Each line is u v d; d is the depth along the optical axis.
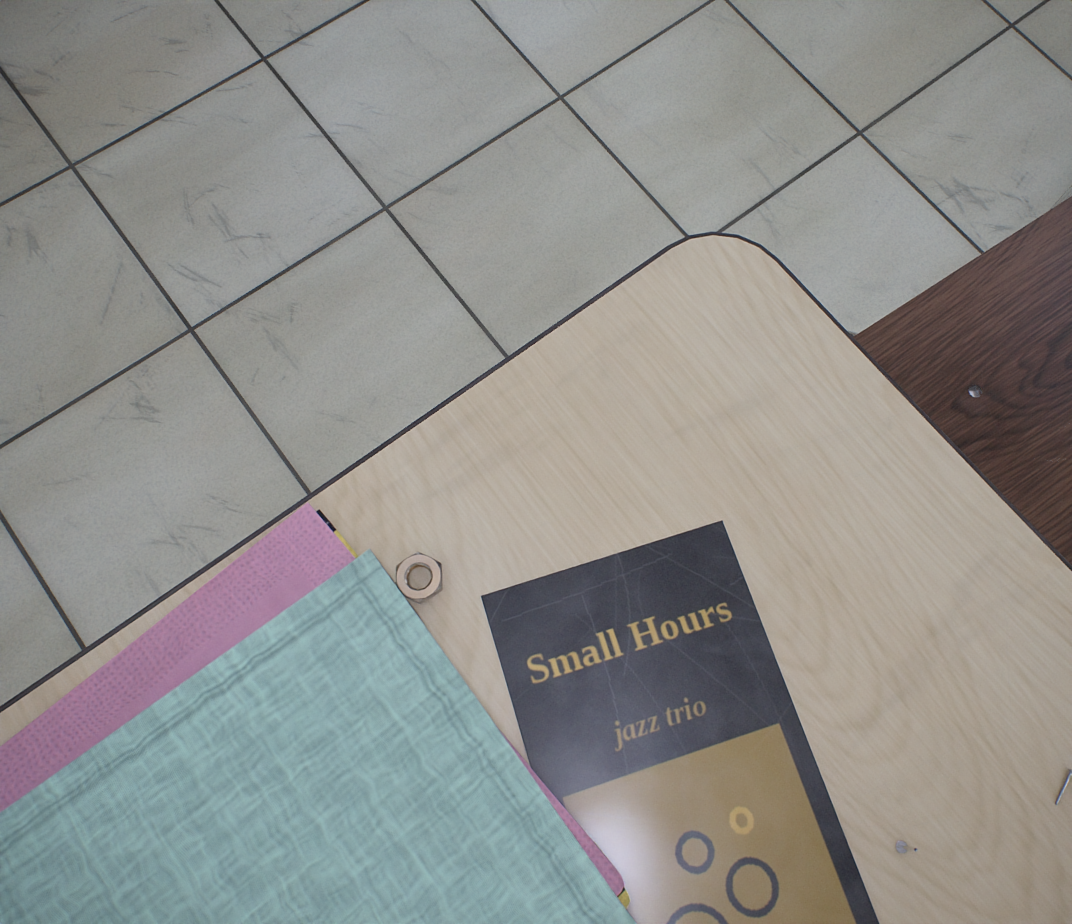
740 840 0.329
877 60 1.359
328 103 1.312
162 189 1.261
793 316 0.397
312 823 0.326
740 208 1.276
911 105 1.336
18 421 1.153
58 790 0.327
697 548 0.362
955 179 1.299
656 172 1.291
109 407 1.162
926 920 0.325
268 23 1.351
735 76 1.345
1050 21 1.387
